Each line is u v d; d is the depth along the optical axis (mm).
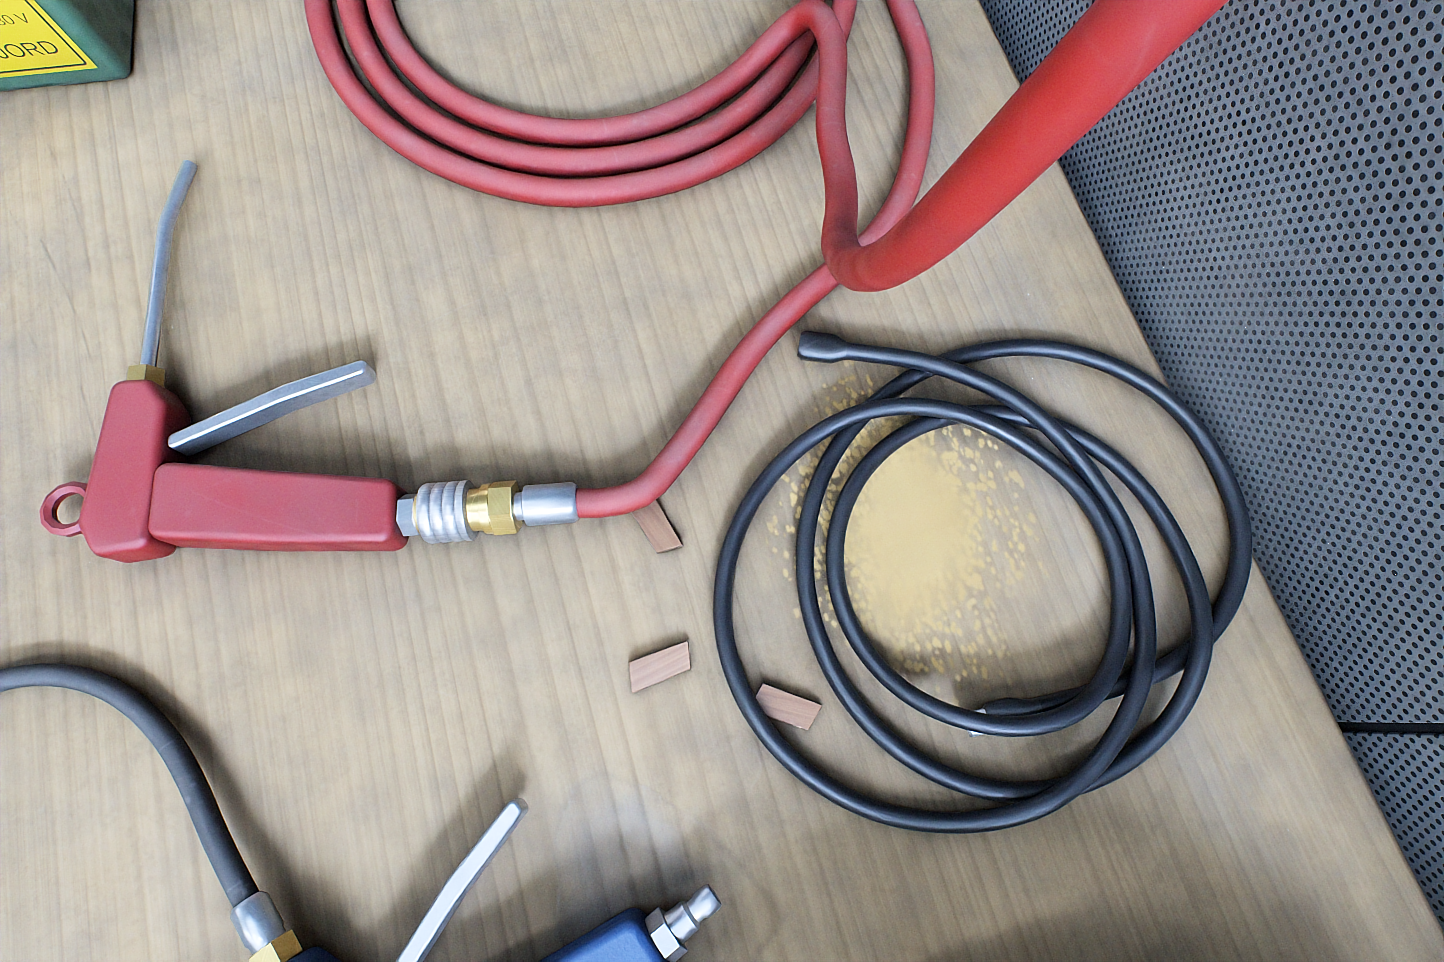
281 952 285
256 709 325
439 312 377
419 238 388
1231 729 329
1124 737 311
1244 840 317
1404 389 281
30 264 381
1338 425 310
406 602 338
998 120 134
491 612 338
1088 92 117
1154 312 393
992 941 306
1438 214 254
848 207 297
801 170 402
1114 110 381
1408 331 274
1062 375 372
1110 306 383
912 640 336
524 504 331
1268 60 296
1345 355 299
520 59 418
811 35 412
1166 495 357
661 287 382
